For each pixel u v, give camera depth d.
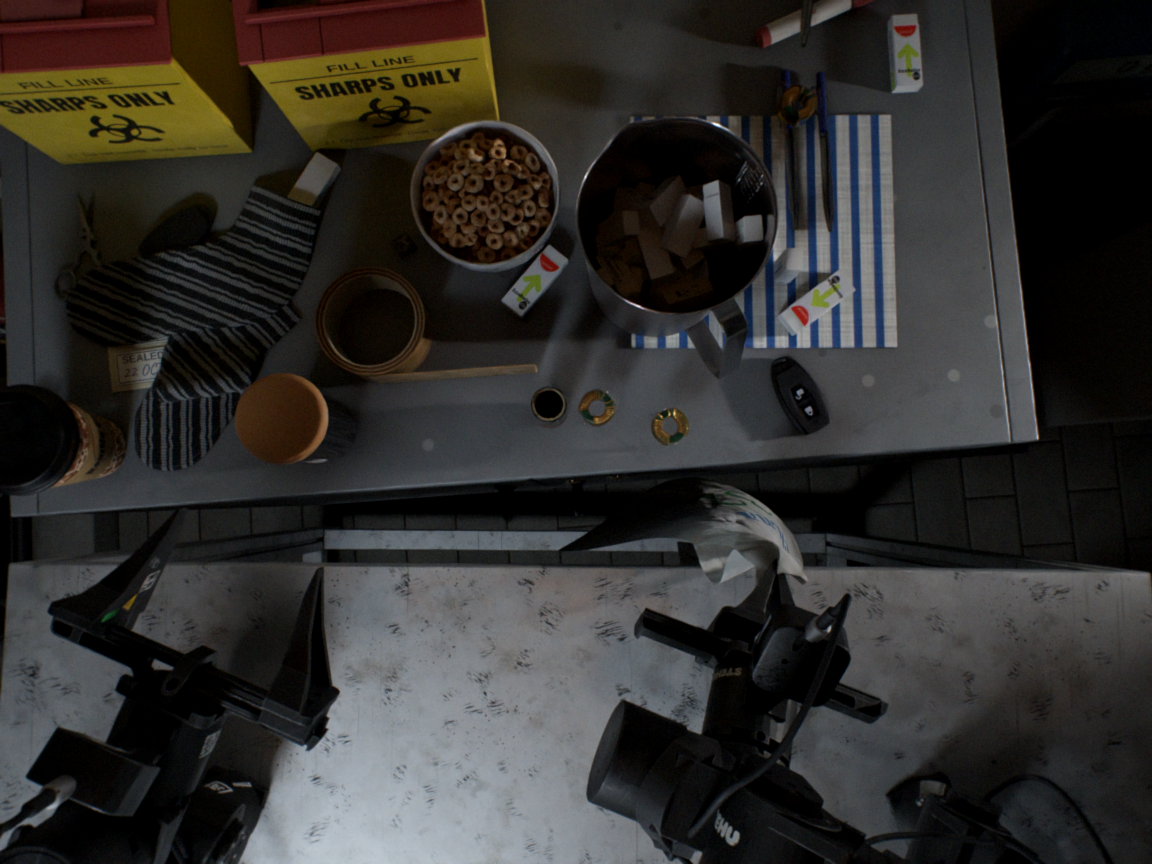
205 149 0.798
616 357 0.798
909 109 0.815
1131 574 0.790
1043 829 0.774
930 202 0.808
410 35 0.640
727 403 0.794
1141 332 1.488
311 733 0.518
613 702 0.782
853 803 0.775
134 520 1.783
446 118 0.774
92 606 0.511
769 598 0.659
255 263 0.799
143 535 1.780
